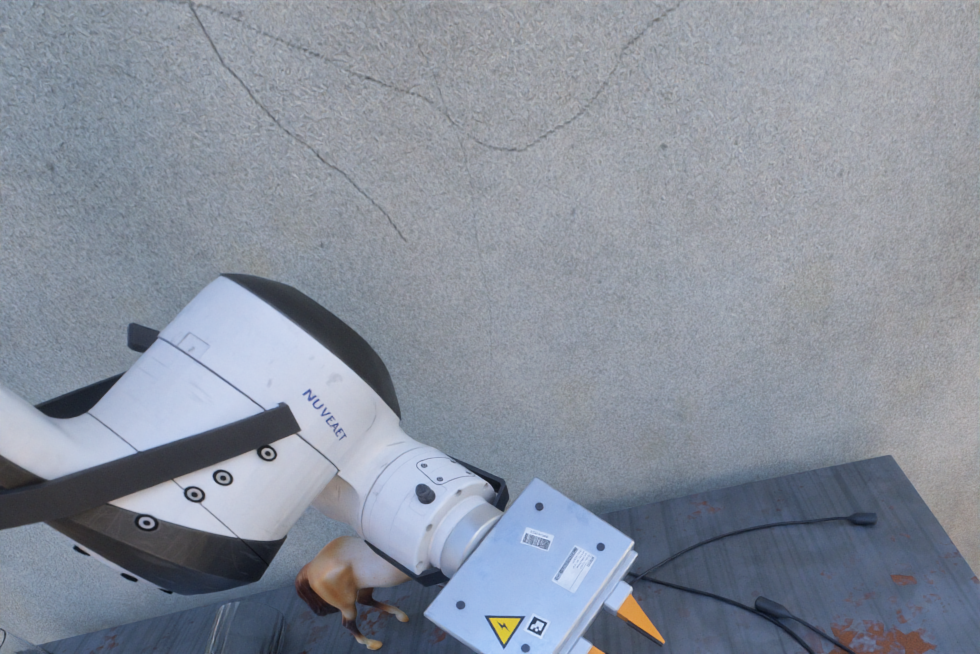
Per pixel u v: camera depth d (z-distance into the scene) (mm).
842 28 344
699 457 623
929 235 460
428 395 509
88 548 223
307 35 309
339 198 376
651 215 418
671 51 342
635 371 525
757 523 572
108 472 207
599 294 461
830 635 472
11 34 287
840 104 378
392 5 305
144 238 373
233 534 255
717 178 404
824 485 594
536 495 360
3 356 415
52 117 316
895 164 413
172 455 221
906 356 555
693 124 375
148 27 295
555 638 343
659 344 506
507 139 366
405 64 327
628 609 370
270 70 318
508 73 338
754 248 450
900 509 555
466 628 334
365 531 337
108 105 317
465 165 374
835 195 425
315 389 255
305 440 266
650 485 645
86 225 361
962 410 622
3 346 410
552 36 328
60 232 361
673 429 586
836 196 426
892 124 391
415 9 308
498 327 469
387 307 440
